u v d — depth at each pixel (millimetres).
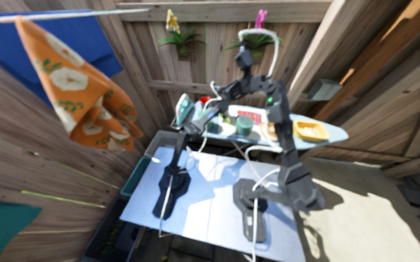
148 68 1037
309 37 694
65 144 640
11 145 475
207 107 865
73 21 519
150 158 1250
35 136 533
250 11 633
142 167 1265
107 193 936
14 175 491
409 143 1092
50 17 323
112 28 742
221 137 754
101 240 884
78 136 440
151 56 953
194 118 879
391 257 954
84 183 760
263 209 630
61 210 660
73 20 518
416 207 1184
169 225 595
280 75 880
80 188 741
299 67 751
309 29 669
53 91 320
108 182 931
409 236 1039
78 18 534
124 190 1052
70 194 693
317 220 1121
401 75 669
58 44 346
